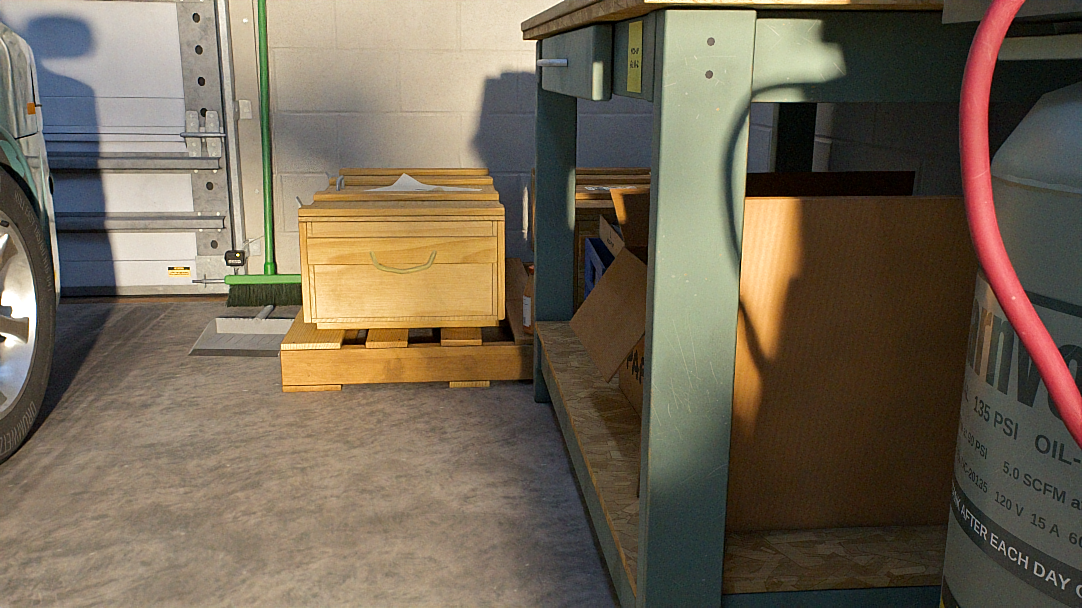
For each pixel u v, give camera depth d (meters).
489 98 3.222
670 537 1.012
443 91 3.201
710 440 0.990
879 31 0.946
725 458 0.997
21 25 2.980
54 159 3.020
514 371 2.326
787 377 1.084
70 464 1.869
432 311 2.313
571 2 1.284
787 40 0.939
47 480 1.798
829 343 1.067
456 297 2.310
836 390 1.100
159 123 3.079
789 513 1.184
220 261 3.190
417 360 2.295
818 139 2.205
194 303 3.123
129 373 2.415
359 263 2.250
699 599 1.034
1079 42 0.665
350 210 2.237
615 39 1.184
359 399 2.236
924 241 1.016
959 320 1.069
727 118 0.912
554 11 1.472
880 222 1.000
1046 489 0.641
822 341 1.065
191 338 2.725
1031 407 0.648
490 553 1.534
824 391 1.099
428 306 2.309
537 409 2.178
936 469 1.172
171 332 2.785
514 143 3.266
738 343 1.056
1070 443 0.622
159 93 3.065
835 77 0.953
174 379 2.371
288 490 1.757
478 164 3.271
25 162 1.969
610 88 1.202
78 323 2.874
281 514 1.664
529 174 3.298
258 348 2.618
